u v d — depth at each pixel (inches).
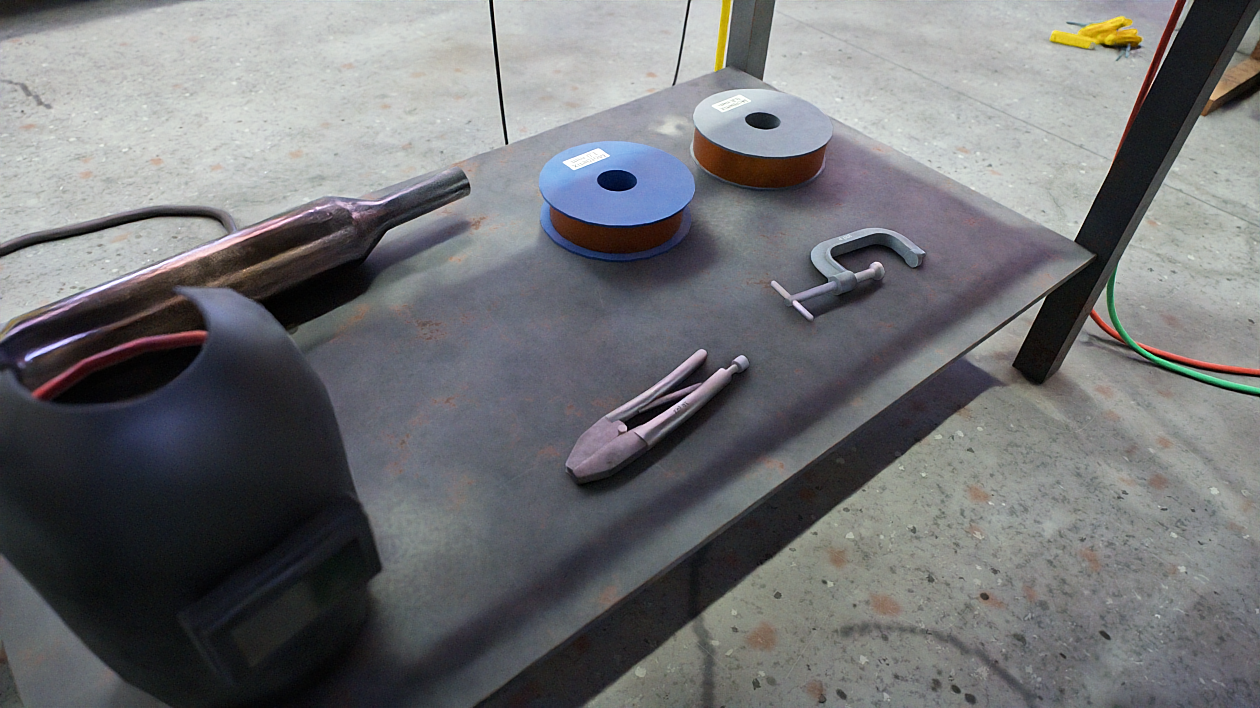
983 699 35.11
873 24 86.91
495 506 30.10
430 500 30.17
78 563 18.04
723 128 46.47
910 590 38.73
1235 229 61.79
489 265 40.21
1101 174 66.74
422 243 41.26
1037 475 44.02
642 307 38.43
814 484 42.97
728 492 30.98
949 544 40.65
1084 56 83.25
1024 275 41.41
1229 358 51.36
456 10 85.06
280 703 24.40
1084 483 43.76
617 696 34.56
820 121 47.52
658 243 41.56
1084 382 49.29
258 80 72.35
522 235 42.09
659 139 49.62
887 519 41.57
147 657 20.71
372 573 21.78
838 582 38.87
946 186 47.13
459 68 75.62
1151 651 37.01
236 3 84.05
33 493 17.35
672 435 32.89
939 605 38.22
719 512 30.32
